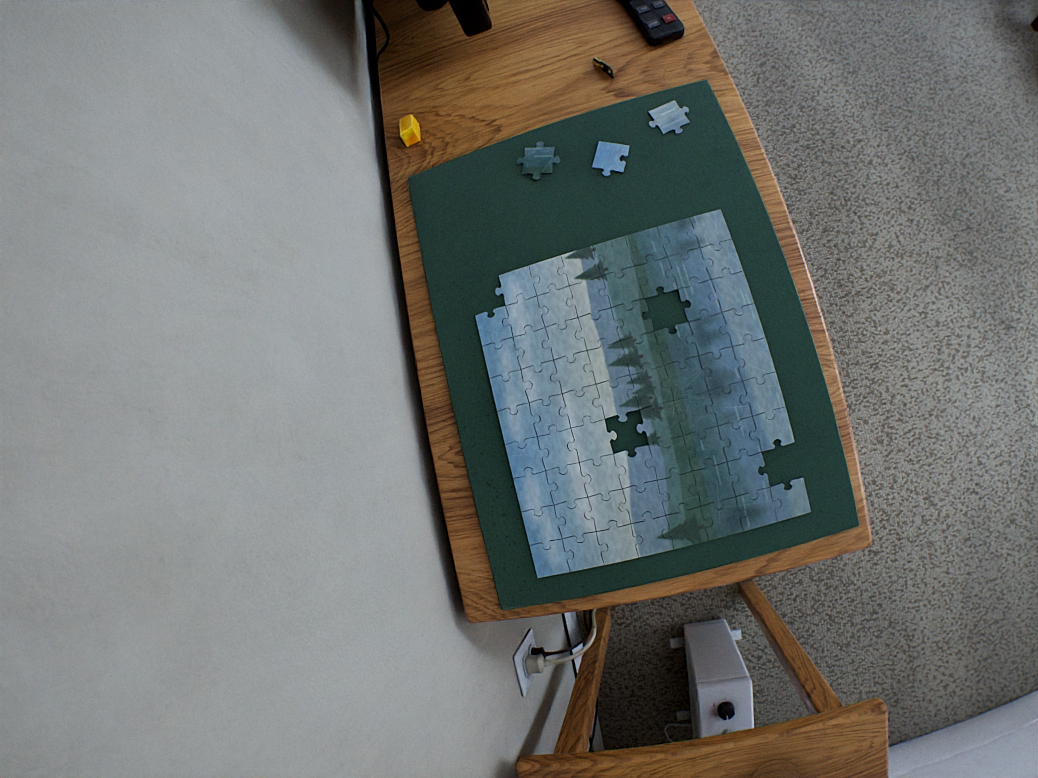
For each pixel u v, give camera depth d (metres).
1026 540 0.830
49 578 0.143
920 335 0.944
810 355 0.436
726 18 1.108
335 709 0.292
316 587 0.317
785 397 0.439
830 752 0.399
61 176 0.175
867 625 0.917
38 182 0.161
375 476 0.437
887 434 0.948
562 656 0.919
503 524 0.493
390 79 0.594
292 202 0.389
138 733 0.156
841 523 0.415
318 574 0.323
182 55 0.263
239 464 0.277
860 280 0.988
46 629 0.134
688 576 0.457
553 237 0.506
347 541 0.369
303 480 0.336
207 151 0.288
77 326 0.181
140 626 0.179
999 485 0.864
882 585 0.919
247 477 0.281
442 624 0.484
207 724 0.194
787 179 1.045
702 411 0.455
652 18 0.495
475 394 0.511
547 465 0.485
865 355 0.975
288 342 0.354
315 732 0.266
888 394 0.955
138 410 0.211
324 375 0.394
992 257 0.903
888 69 0.992
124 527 0.188
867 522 0.419
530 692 0.684
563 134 0.514
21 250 0.153
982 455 0.882
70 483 0.165
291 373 0.350
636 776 0.446
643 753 0.454
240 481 0.275
